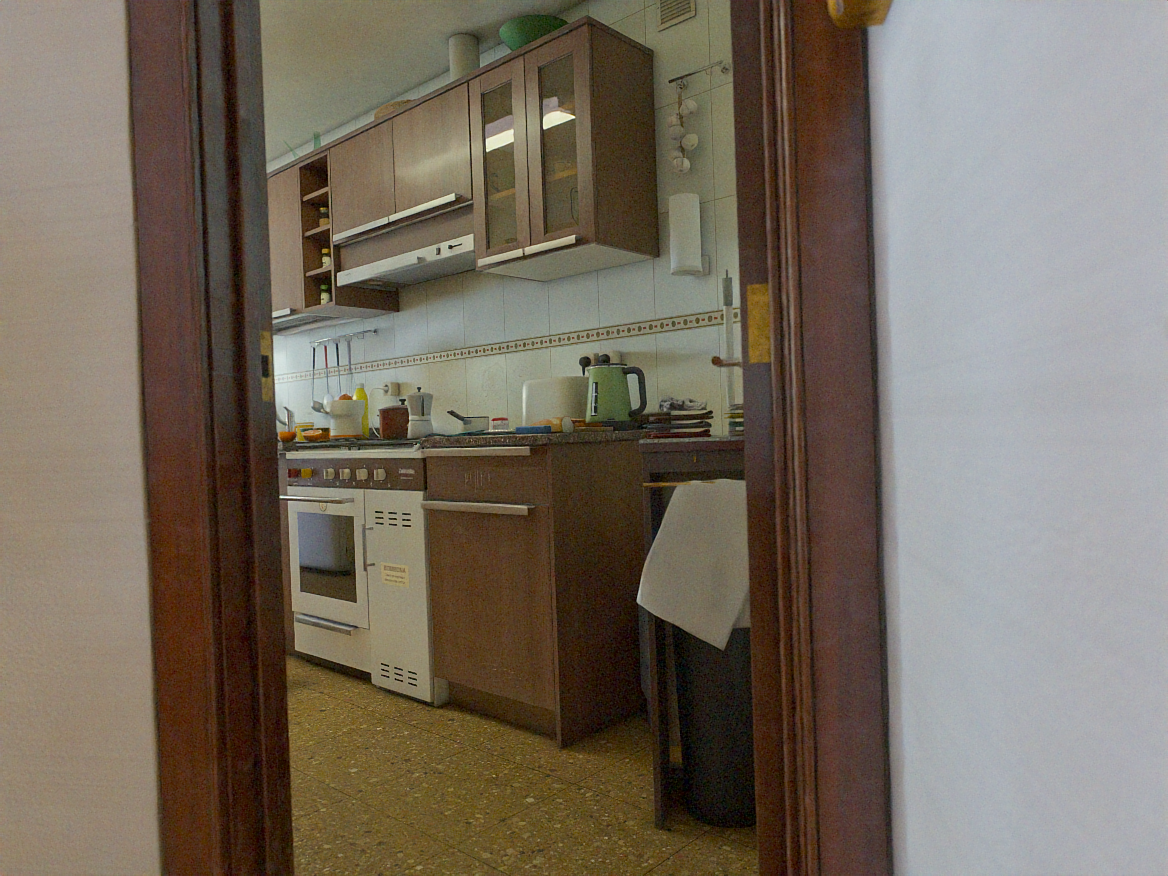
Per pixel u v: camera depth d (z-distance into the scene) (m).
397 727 2.537
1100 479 0.328
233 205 0.968
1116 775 0.322
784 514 0.863
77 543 0.955
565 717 2.332
